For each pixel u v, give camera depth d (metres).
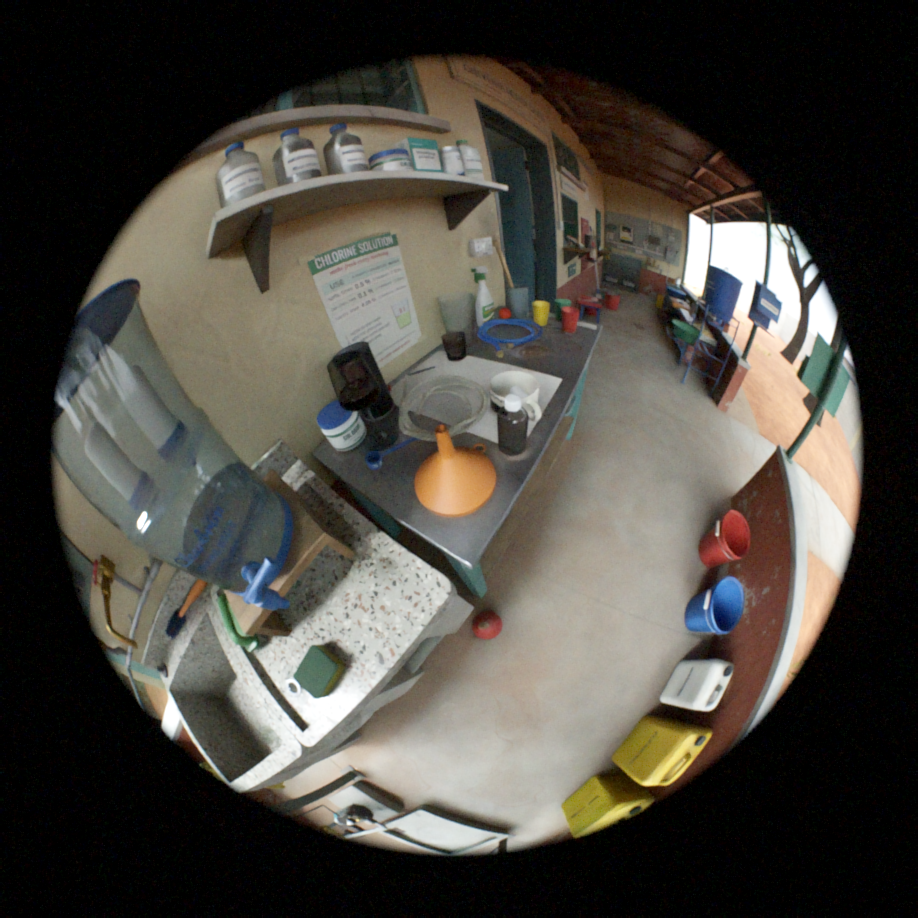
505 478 0.493
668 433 1.399
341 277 0.487
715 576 0.737
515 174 1.043
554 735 0.504
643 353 2.094
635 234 2.817
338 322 0.549
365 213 0.423
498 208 0.785
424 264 0.678
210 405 0.353
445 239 0.684
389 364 0.765
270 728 0.255
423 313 0.785
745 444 1.157
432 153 0.315
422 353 0.869
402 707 0.687
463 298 0.917
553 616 0.896
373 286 0.577
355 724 0.328
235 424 0.423
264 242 0.222
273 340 0.430
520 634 0.872
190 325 0.243
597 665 0.695
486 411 0.622
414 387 0.722
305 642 0.317
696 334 1.470
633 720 0.428
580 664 0.721
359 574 0.405
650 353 2.088
